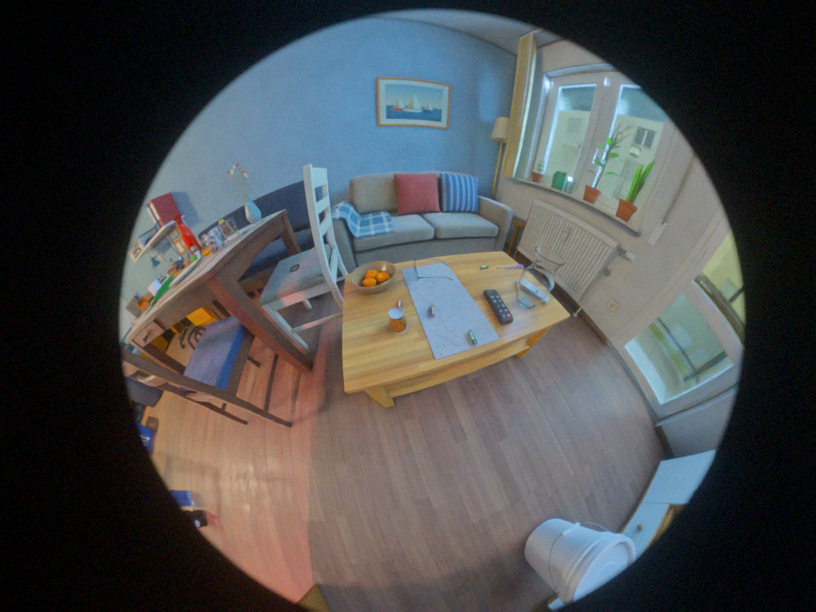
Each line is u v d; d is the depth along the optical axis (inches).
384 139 37.58
